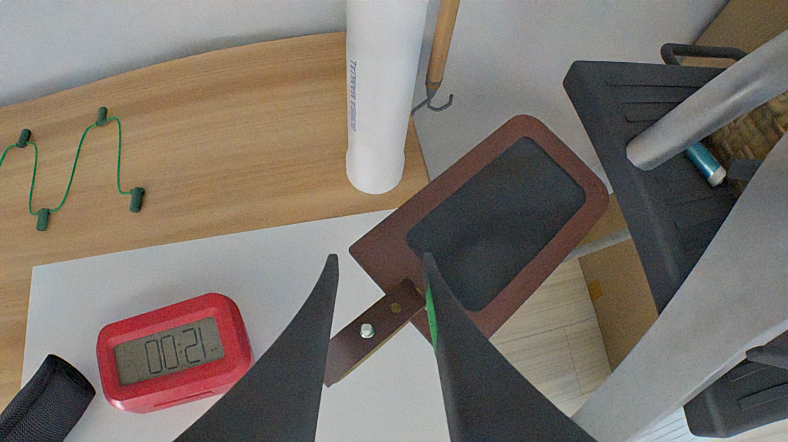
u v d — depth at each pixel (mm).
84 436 290
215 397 318
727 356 150
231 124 431
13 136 417
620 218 947
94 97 445
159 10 428
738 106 156
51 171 399
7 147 402
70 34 410
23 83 447
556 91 732
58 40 411
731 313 148
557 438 75
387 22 228
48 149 411
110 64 475
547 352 1056
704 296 164
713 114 169
